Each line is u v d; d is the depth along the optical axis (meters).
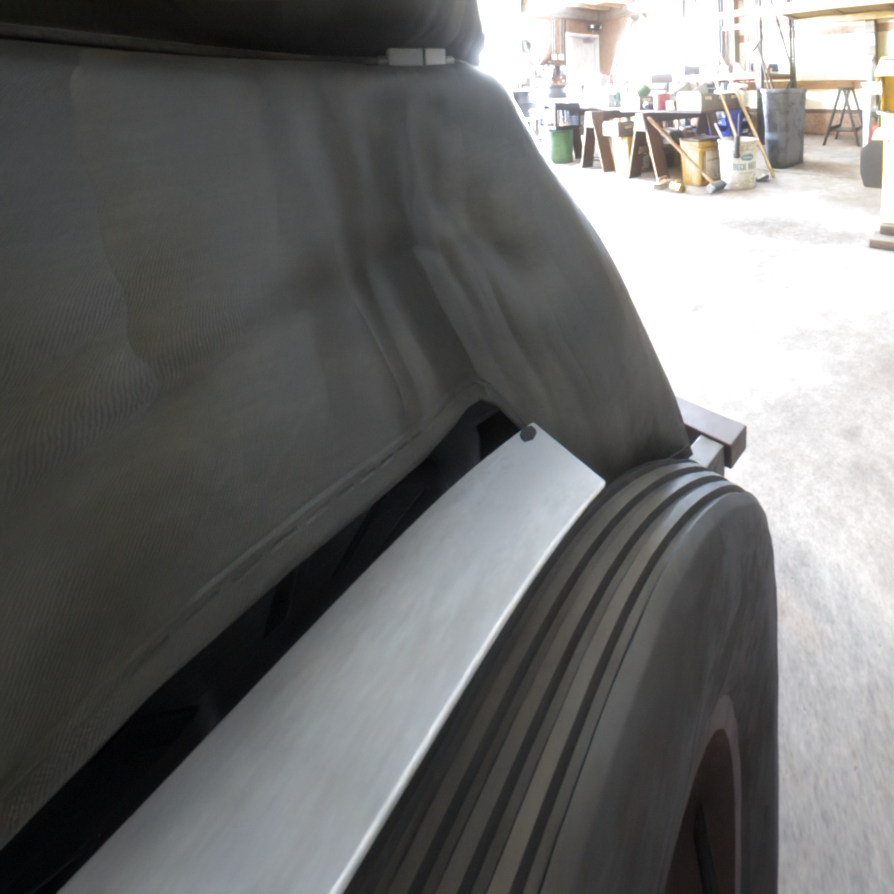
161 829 0.151
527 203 0.319
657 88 8.332
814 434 0.733
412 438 0.184
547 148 4.996
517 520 0.195
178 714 0.214
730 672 0.267
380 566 0.187
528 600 0.211
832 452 0.683
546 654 0.197
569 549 0.229
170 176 0.168
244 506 0.150
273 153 0.191
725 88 3.703
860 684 0.438
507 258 0.304
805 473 0.641
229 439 0.151
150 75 0.182
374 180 0.241
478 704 0.191
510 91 7.591
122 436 0.143
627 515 0.252
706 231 2.152
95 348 0.146
